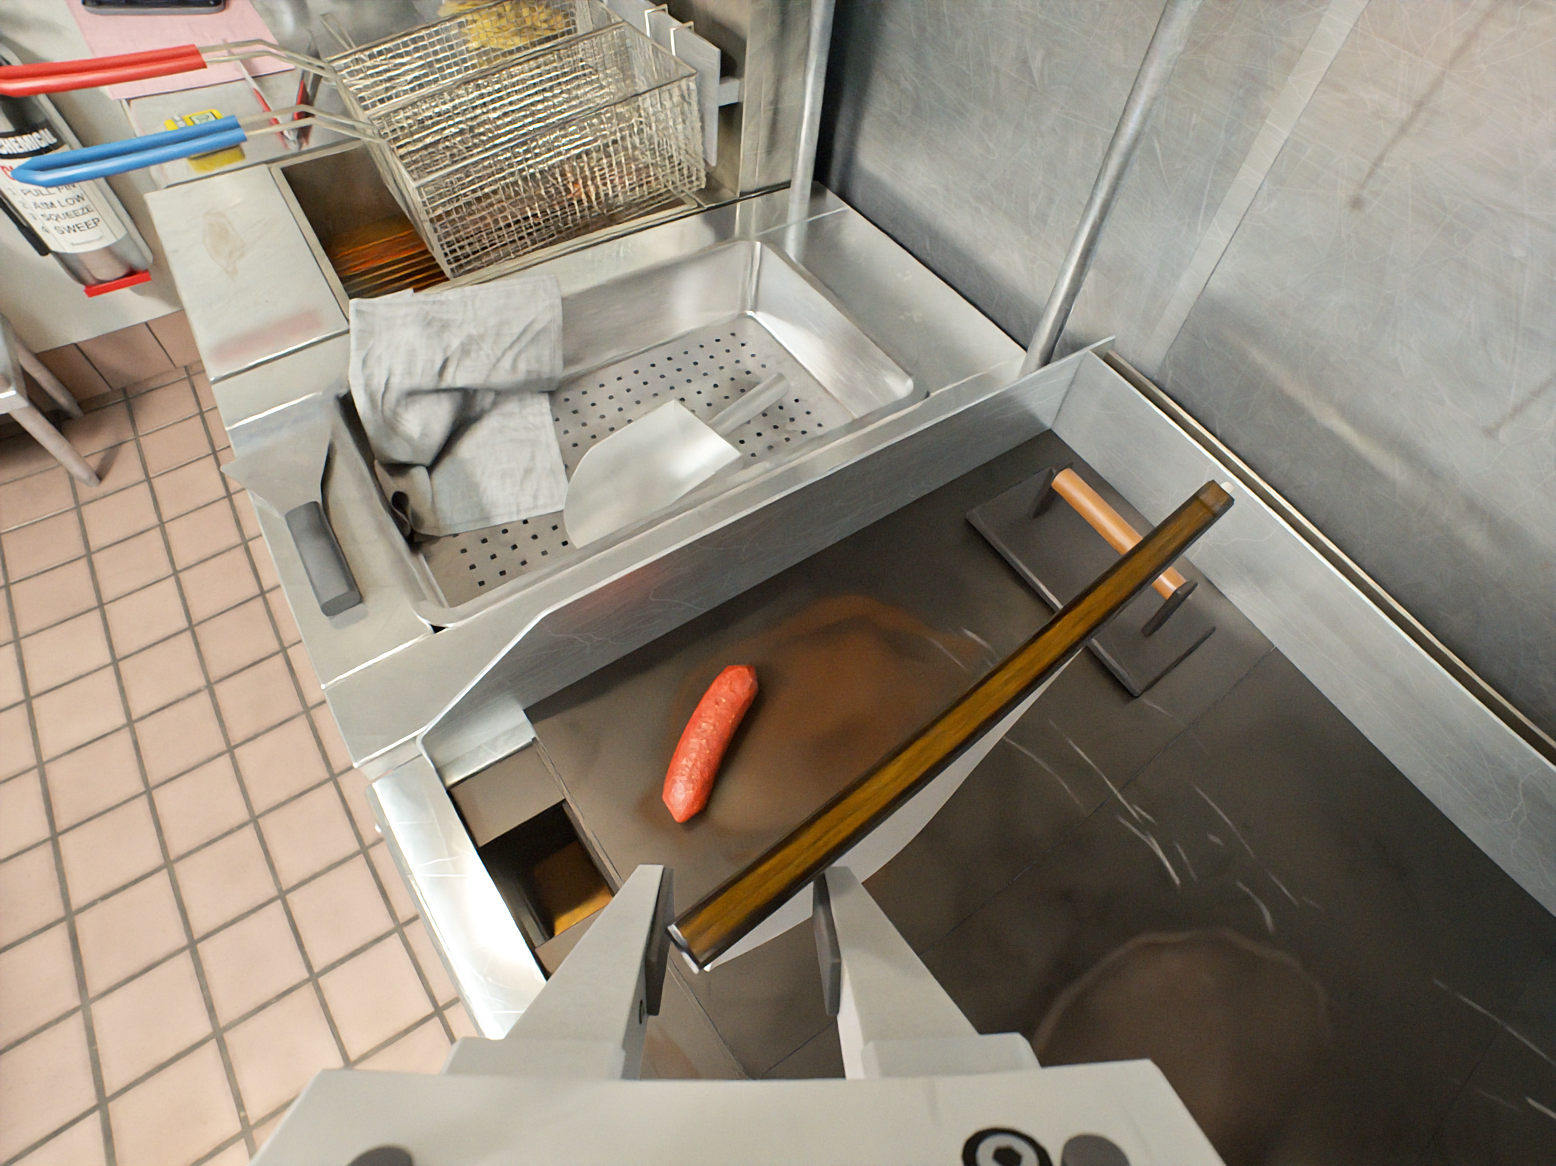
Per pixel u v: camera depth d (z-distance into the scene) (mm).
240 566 1647
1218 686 641
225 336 767
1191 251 692
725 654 614
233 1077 1138
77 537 1641
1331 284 602
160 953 1218
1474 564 601
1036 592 675
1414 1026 501
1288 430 692
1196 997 501
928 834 551
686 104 867
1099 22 656
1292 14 537
